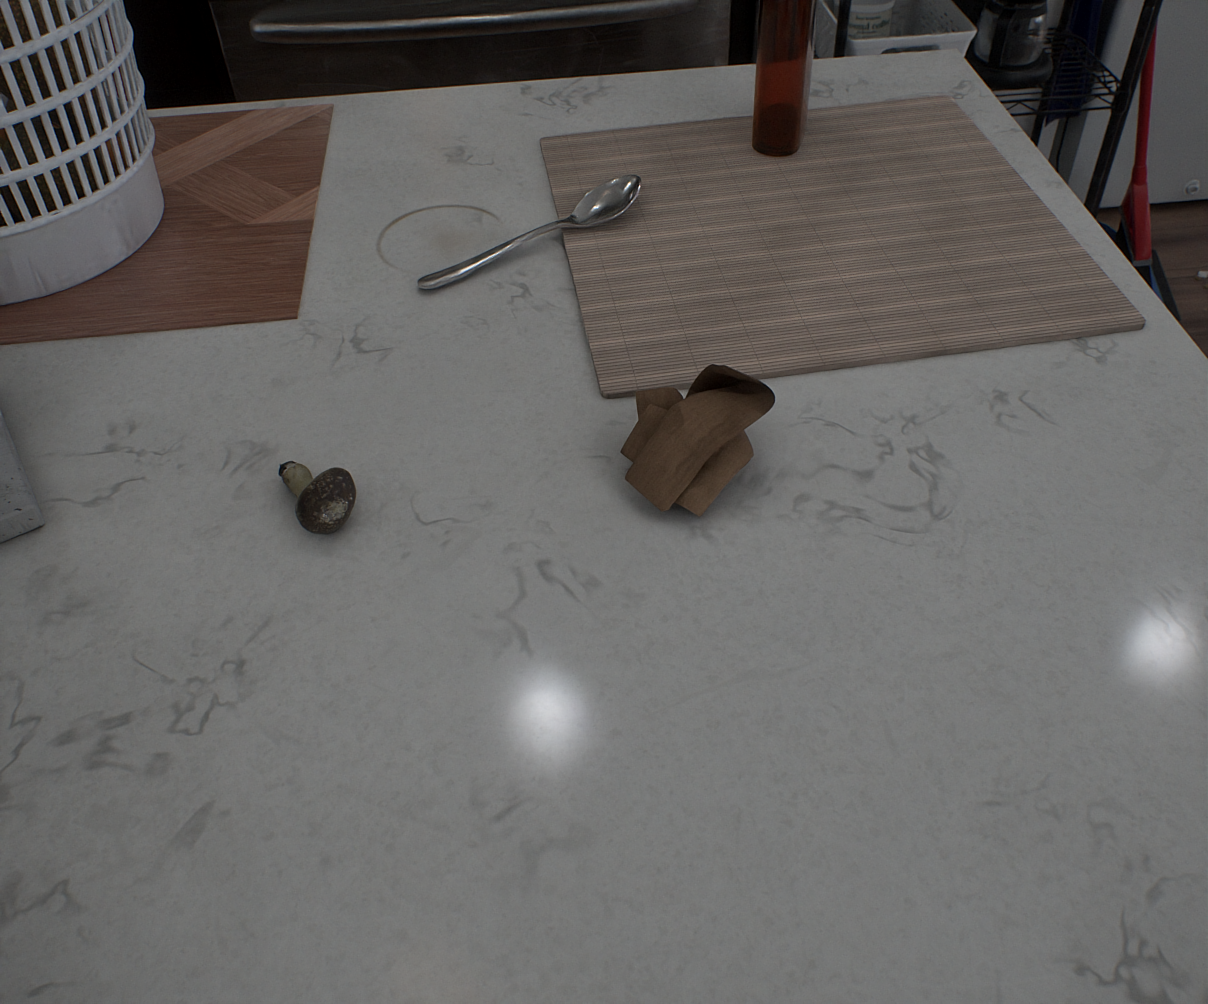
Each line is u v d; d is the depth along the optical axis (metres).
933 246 0.808
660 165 0.906
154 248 0.839
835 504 0.627
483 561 0.603
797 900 0.461
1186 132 2.425
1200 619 0.561
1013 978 0.436
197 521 0.631
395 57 1.951
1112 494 0.627
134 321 0.771
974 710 0.526
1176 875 0.465
